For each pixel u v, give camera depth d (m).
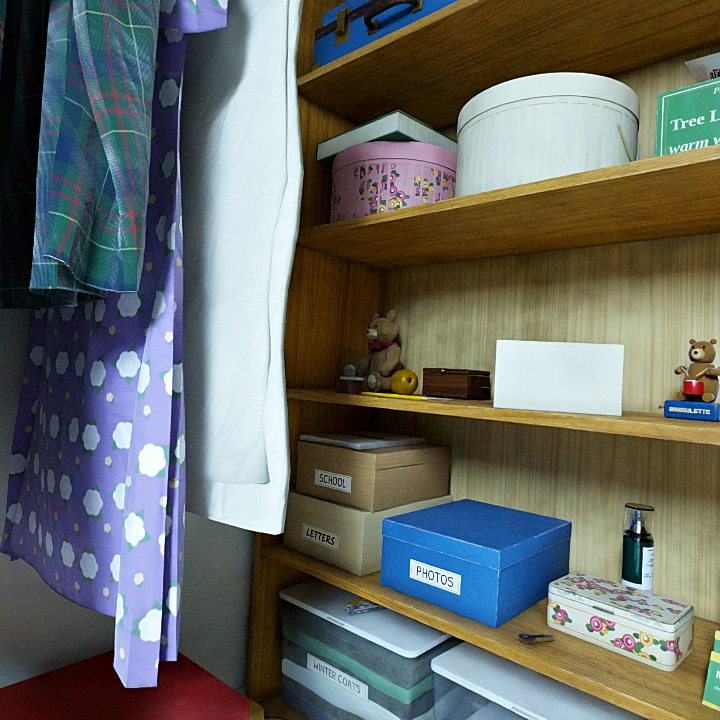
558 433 1.241
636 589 0.962
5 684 0.960
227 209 0.703
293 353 1.369
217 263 0.711
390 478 1.196
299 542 1.276
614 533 1.148
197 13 0.613
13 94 0.722
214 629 1.263
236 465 0.665
